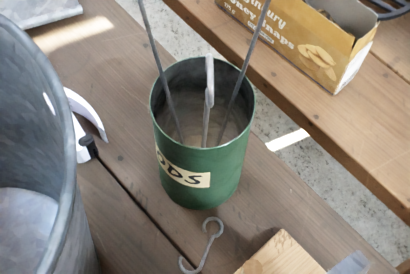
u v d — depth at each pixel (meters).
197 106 0.618
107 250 0.616
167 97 0.537
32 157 0.546
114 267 0.607
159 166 0.606
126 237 0.623
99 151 0.673
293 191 0.654
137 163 0.666
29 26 0.735
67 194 0.303
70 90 0.670
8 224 0.613
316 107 0.674
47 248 0.289
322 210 0.643
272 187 0.656
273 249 0.601
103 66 0.731
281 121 1.519
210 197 0.605
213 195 0.602
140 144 0.678
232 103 0.551
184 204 0.632
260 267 0.421
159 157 0.571
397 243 1.365
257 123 1.515
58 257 0.314
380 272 0.611
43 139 0.485
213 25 0.730
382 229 1.381
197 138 0.681
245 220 0.636
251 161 0.671
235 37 0.721
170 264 0.610
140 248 0.617
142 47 0.747
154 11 1.691
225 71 0.543
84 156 0.650
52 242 0.290
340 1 0.632
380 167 0.638
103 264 0.608
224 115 0.619
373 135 0.658
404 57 0.712
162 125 0.602
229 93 0.573
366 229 1.380
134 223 0.631
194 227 0.630
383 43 0.722
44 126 0.452
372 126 0.663
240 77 0.515
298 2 0.613
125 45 0.748
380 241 1.366
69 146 0.317
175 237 0.624
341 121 0.666
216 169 0.537
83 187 0.650
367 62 0.707
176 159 0.526
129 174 0.659
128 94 0.712
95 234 0.624
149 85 0.719
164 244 0.620
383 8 0.731
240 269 0.590
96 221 0.631
